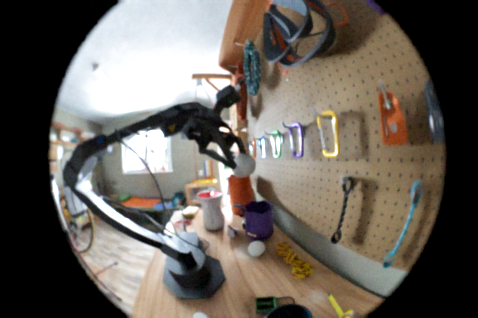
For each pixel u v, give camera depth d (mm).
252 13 306
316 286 130
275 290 156
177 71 1101
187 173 2332
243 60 745
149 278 118
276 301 118
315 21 139
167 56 781
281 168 443
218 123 257
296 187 359
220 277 207
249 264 274
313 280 155
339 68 157
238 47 595
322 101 232
